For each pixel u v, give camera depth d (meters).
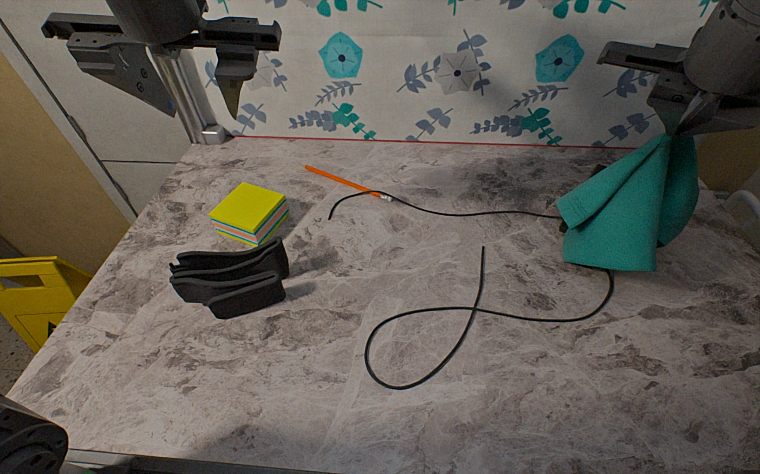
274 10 0.539
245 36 0.289
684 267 0.480
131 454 0.318
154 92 0.327
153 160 0.945
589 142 0.657
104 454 0.318
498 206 0.565
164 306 0.453
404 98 0.624
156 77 0.331
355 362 0.401
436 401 0.372
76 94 0.821
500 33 0.537
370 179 0.615
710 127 0.303
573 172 0.618
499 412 0.364
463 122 0.648
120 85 0.299
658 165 0.366
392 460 0.337
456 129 0.659
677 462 0.332
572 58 0.555
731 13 0.232
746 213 0.917
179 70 0.608
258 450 0.345
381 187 0.600
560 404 0.368
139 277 0.484
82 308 0.453
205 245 0.521
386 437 0.350
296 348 0.413
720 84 0.264
